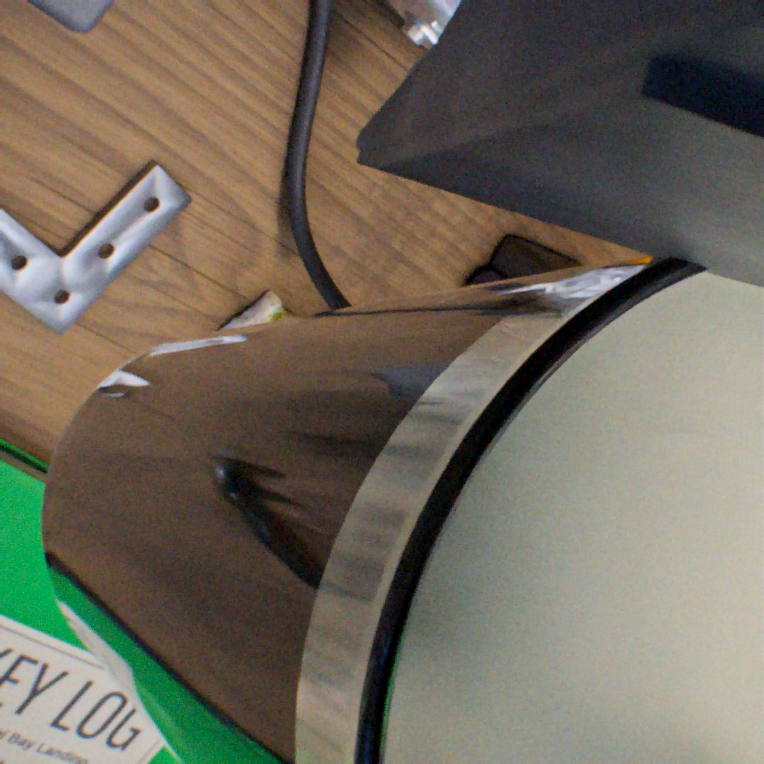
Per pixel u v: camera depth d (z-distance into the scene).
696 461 0.108
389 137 0.082
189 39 0.405
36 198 0.403
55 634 0.470
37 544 0.445
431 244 0.505
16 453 0.443
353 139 0.460
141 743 0.524
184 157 0.426
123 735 0.516
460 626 0.097
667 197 0.057
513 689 0.099
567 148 0.051
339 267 0.486
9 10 0.367
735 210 0.054
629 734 0.105
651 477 0.105
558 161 0.056
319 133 0.451
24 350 0.427
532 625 0.100
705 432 0.108
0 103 0.380
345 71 0.444
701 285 0.108
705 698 0.108
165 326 0.455
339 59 0.440
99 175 0.411
